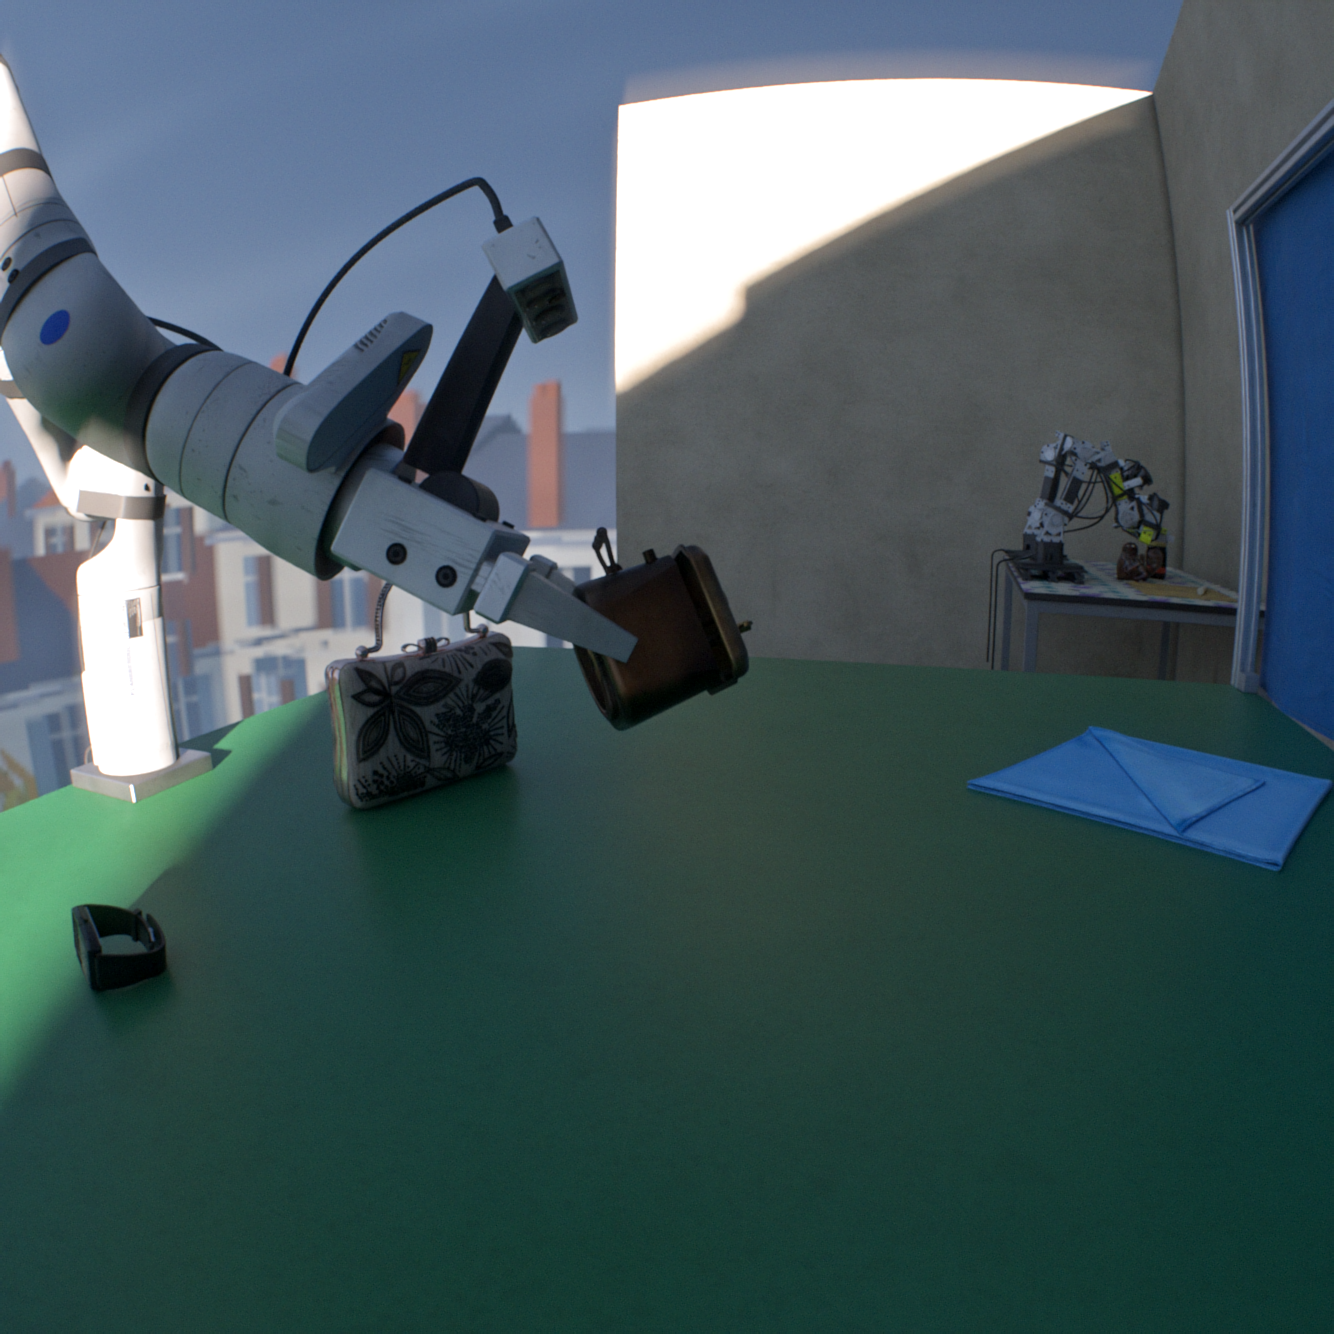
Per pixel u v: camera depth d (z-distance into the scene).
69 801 0.686
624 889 0.579
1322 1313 0.181
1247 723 0.961
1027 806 0.718
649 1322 0.236
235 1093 0.336
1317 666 0.913
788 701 1.096
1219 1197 0.259
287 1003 0.418
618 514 4.246
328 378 0.292
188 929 0.483
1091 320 3.368
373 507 0.311
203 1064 0.352
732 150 3.689
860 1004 0.437
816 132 3.549
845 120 3.493
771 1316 0.238
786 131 3.590
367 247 0.369
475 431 0.366
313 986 0.438
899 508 3.825
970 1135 0.327
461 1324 0.228
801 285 3.745
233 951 0.464
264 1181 0.283
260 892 0.546
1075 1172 0.294
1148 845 0.619
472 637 0.803
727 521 4.085
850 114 3.478
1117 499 2.492
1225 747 0.865
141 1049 0.353
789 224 3.695
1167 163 2.997
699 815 0.715
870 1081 0.372
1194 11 2.021
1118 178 3.160
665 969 0.477
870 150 3.495
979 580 3.776
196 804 0.705
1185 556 3.398
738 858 0.630
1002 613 3.771
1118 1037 0.384
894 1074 0.376
